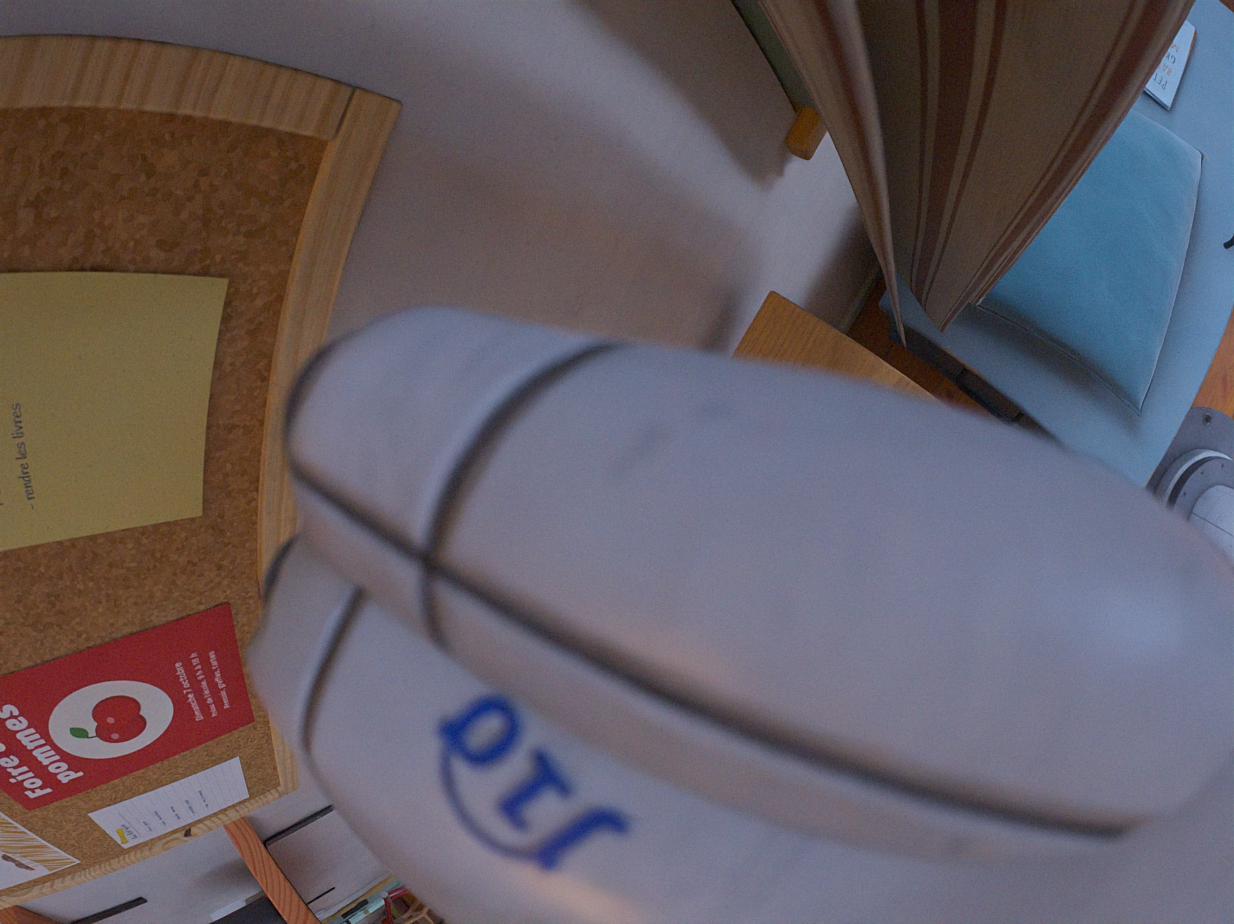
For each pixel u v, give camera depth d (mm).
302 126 109
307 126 111
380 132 131
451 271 216
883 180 56
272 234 130
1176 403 365
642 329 387
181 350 124
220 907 430
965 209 114
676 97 238
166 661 180
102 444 112
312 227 136
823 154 421
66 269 76
